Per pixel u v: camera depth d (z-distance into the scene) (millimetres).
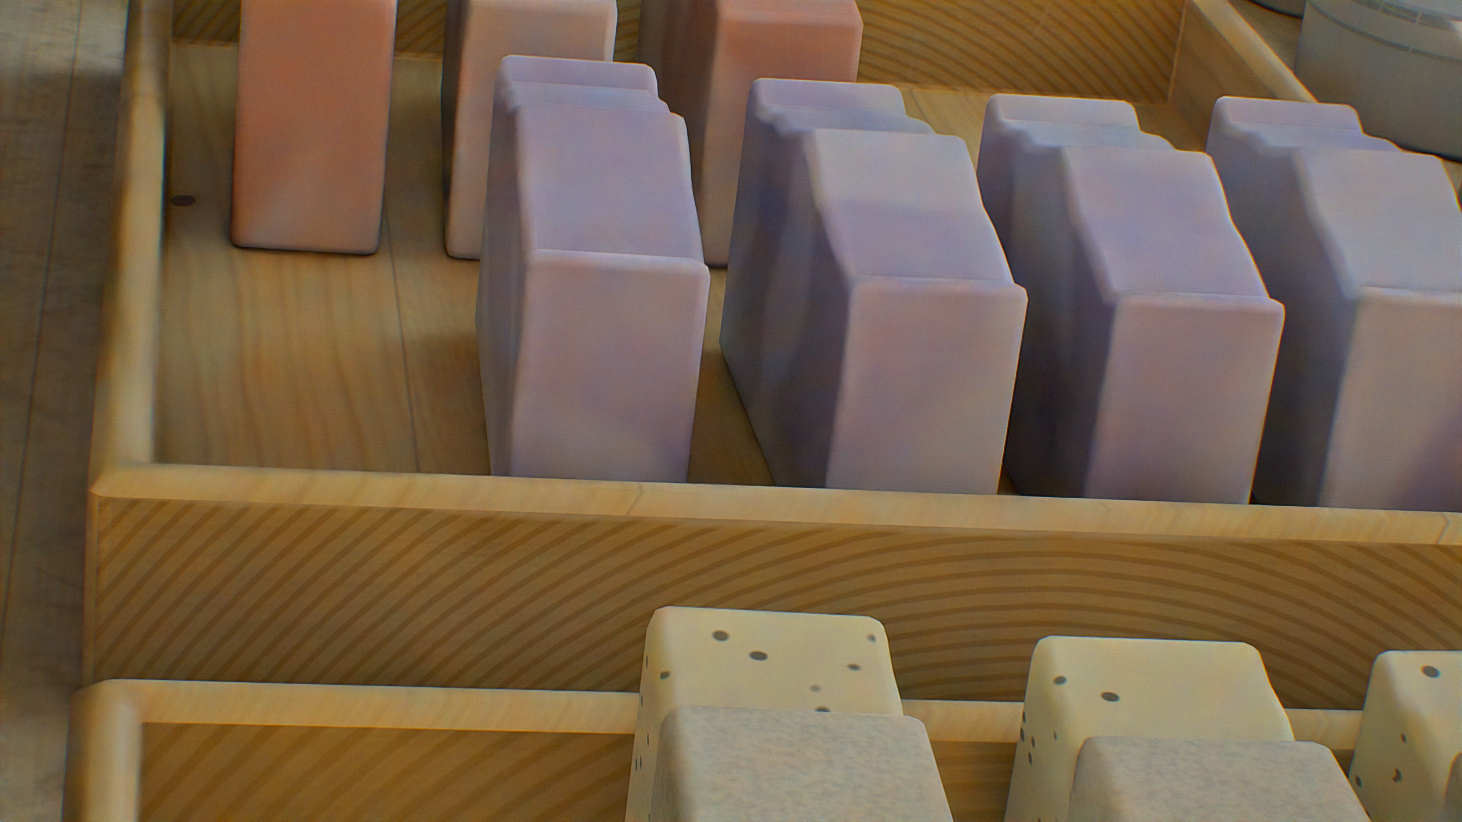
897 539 447
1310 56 746
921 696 458
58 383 535
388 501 433
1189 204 499
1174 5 702
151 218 512
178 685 379
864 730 330
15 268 577
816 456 482
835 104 537
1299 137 539
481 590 441
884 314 464
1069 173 500
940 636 455
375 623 440
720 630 351
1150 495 483
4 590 469
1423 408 491
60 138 638
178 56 666
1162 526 454
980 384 472
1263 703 352
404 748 382
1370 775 363
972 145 673
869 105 539
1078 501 454
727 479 513
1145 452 480
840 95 539
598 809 390
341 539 434
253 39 559
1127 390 475
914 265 473
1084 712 346
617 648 448
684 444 472
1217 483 484
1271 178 526
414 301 563
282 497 431
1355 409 489
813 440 484
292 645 440
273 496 431
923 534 447
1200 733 346
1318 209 507
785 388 504
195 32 672
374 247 578
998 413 475
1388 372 487
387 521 434
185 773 379
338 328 549
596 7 565
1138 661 356
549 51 567
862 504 446
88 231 596
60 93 661
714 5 577
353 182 572
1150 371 474
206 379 524
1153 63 707
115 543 429
